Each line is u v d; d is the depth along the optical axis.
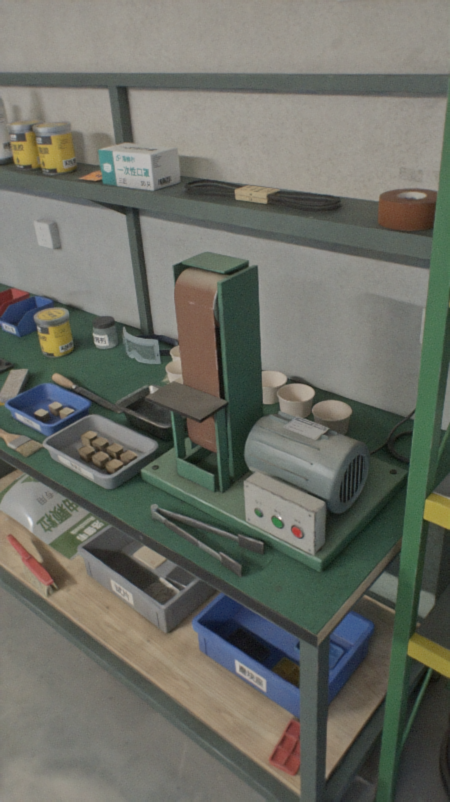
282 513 1.215
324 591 1.172
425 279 1.450
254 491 1.242
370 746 1.597
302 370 1.802
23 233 2.415
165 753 1.817
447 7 1.210
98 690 1.999
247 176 1.666
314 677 1.185
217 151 1.694
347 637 1.823
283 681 1.607
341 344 1.677
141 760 1.803
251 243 1.729
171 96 1.716
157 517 1.348
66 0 1.814
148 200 1.550
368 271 1.535
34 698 1.989
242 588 1.190
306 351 1.764
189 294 1.236
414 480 1.141
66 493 1.485
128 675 1.806
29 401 1.792
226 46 1.547
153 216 1.928
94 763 1.804
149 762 1.797
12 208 2.392
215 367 1.271
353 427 1.620
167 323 2.094
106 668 1.857
